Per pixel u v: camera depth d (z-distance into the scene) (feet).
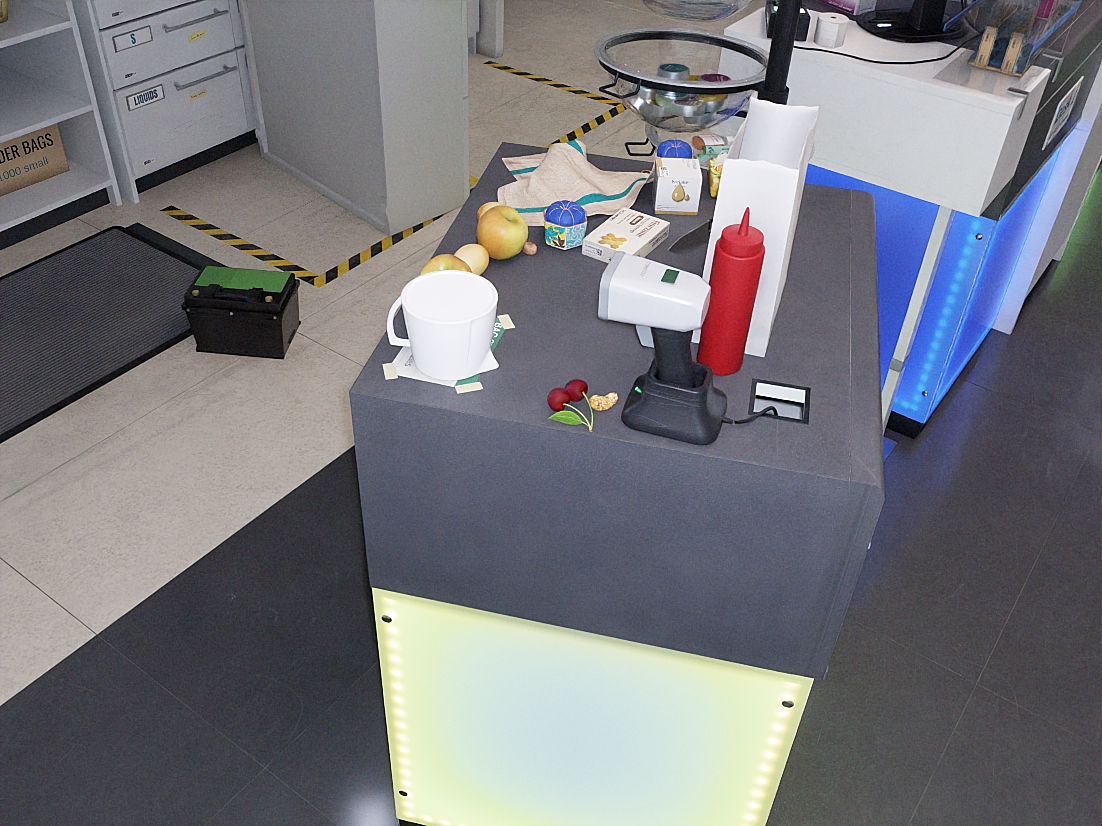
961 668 7.010
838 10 7.393
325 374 9.243
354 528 7.805
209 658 6.850
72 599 7.187
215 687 6.678
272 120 12.004
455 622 4.593
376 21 9.689
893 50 6.814
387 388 3.876
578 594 4.268
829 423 3.812
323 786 6.173
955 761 6.458
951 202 6.692
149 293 10.095
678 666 4.431
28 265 10.425
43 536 7.629
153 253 10.662
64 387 8.936
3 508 7.832
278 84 11.556
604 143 13.107
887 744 6.534
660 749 4.837
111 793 6.089
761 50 6.940
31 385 8.941
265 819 6.000
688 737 4.729
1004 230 8.010
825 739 6.546
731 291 3.761
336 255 10.802
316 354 9.467
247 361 9.348
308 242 10.983
